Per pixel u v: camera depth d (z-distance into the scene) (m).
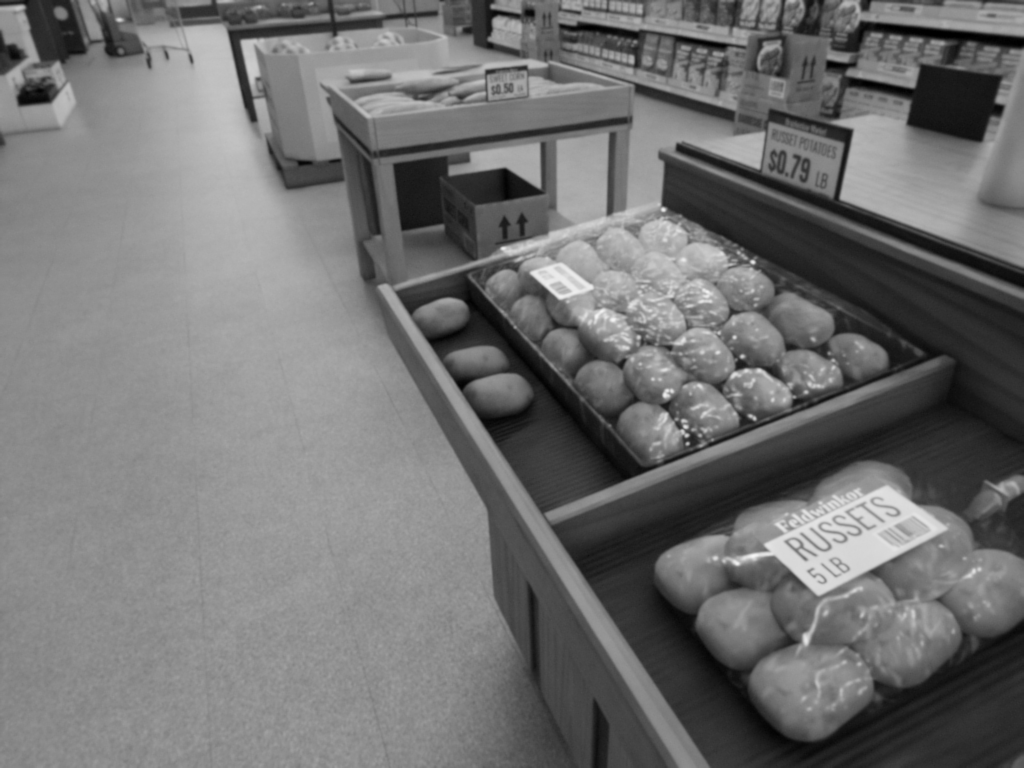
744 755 0.532
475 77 2.990
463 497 1.932
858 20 4.290
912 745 0.521
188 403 2.389
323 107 4.284
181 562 1.771
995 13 3.550
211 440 2.204
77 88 8.130
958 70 1.177
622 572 0.687
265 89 4.669
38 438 2.252
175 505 1.953
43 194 4.562
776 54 4.508
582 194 4.105
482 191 3.124
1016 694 0.541
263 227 3.852
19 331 2.903
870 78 4.226
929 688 0.554
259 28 5.847
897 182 1.016
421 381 0.995
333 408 2.327
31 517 1.936
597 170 4.502
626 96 2.550
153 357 2.670
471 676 1.464
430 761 1.317
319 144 4.377
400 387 2.419
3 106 6.043
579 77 2.860
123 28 14.338
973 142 1.175
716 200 1.138
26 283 3.328
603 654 0.550
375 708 1.412
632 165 4.564
